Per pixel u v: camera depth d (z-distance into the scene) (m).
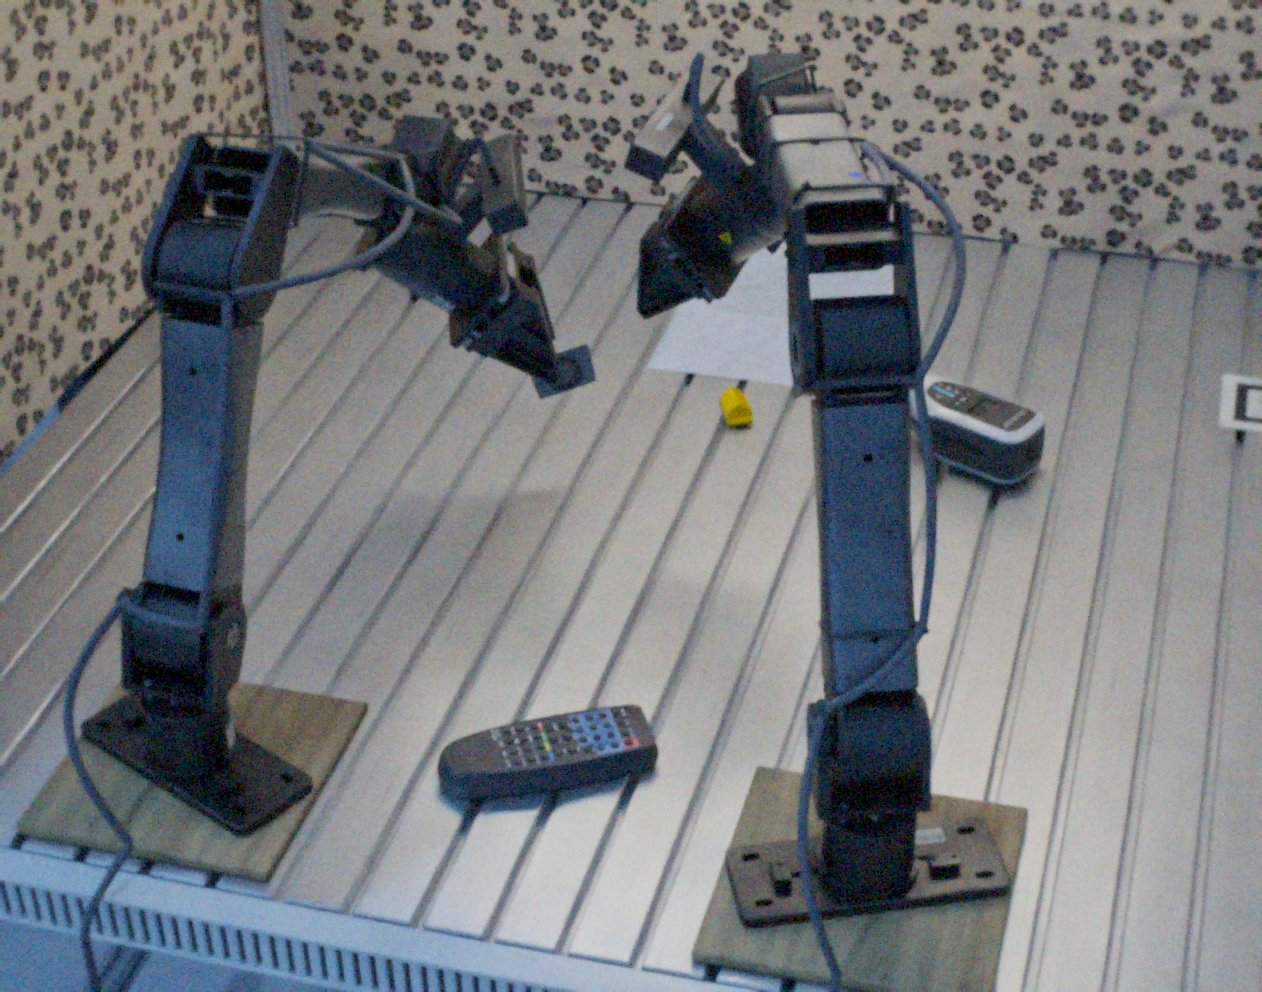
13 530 1.961
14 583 1.894
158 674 1.639
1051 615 1.827
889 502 1.467
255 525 1.960
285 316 2.279
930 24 2.279
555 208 2.475
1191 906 1.556
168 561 1.593
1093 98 2.276
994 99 2.308
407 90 2.486
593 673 1.775
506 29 2.416
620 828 1.621
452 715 1.753
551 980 1.499
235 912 1.559
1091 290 2.294
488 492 1.997
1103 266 2.364
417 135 1.858
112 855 1.605
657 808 1.639
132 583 1.890
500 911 1.569
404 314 2.291
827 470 1.458
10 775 1.681
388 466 2.036
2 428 2.044
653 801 1.646
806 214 1.481
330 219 2.476
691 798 1.649
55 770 1.671
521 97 2.456
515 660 1.791
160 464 1.595
